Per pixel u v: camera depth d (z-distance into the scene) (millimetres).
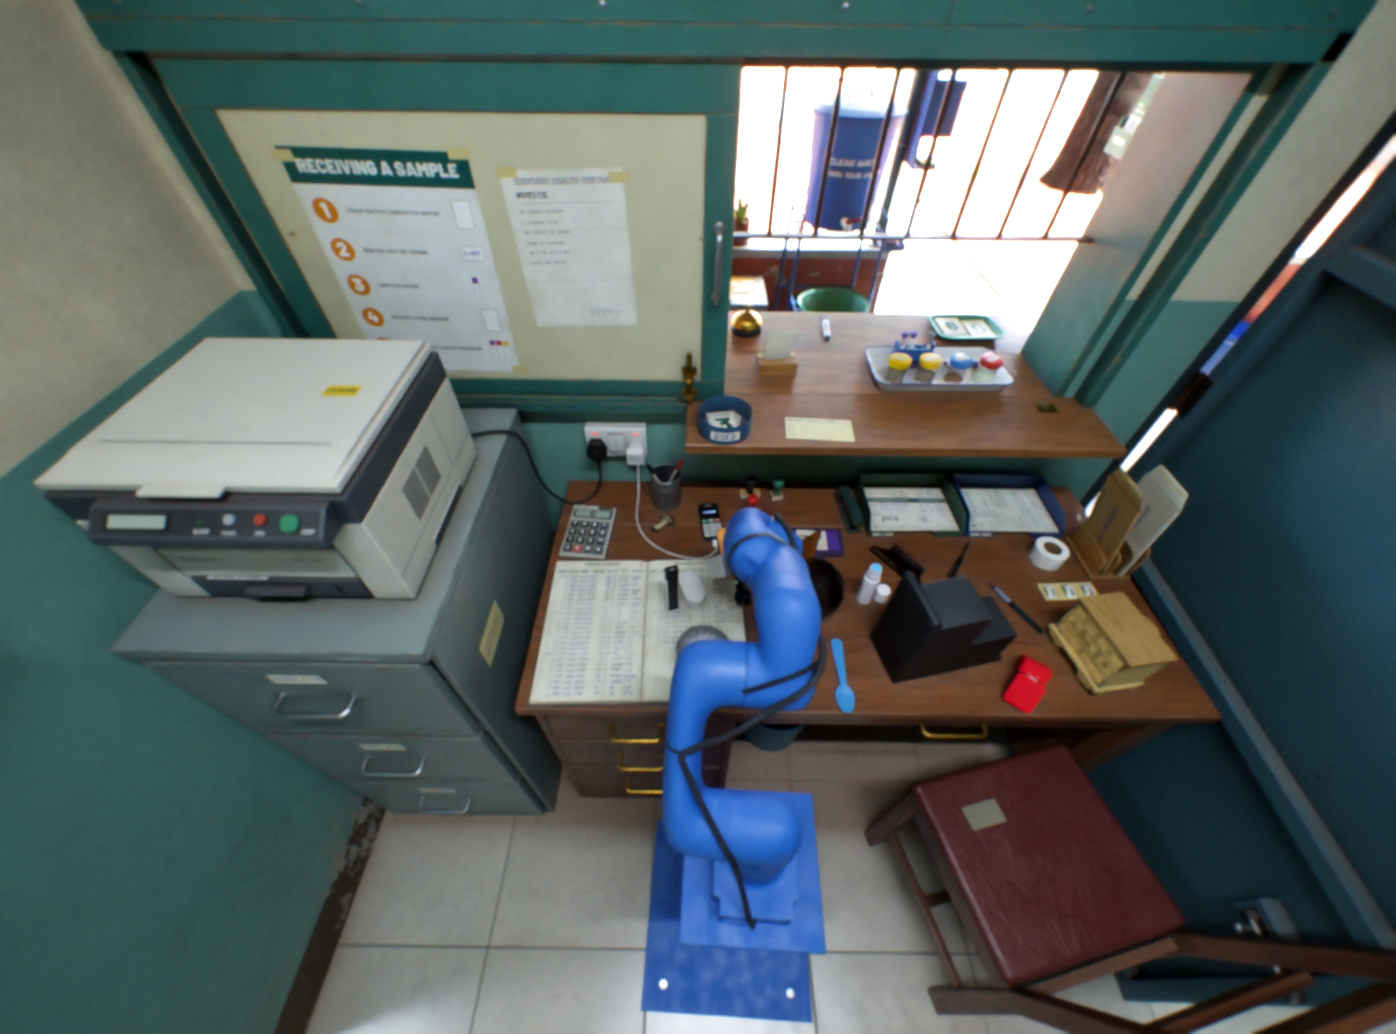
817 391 1208
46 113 721
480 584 980
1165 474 1051
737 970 1300
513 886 1422
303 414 730
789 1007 1256
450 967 1310
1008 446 1082
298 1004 1208
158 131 844
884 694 1003
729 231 913
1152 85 2540
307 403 747
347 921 1369
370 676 827
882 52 729
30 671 711
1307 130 828
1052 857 1079
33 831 716
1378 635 855
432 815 1535
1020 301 3724
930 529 1263
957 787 1167
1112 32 712
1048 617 1119
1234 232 939
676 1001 1262
